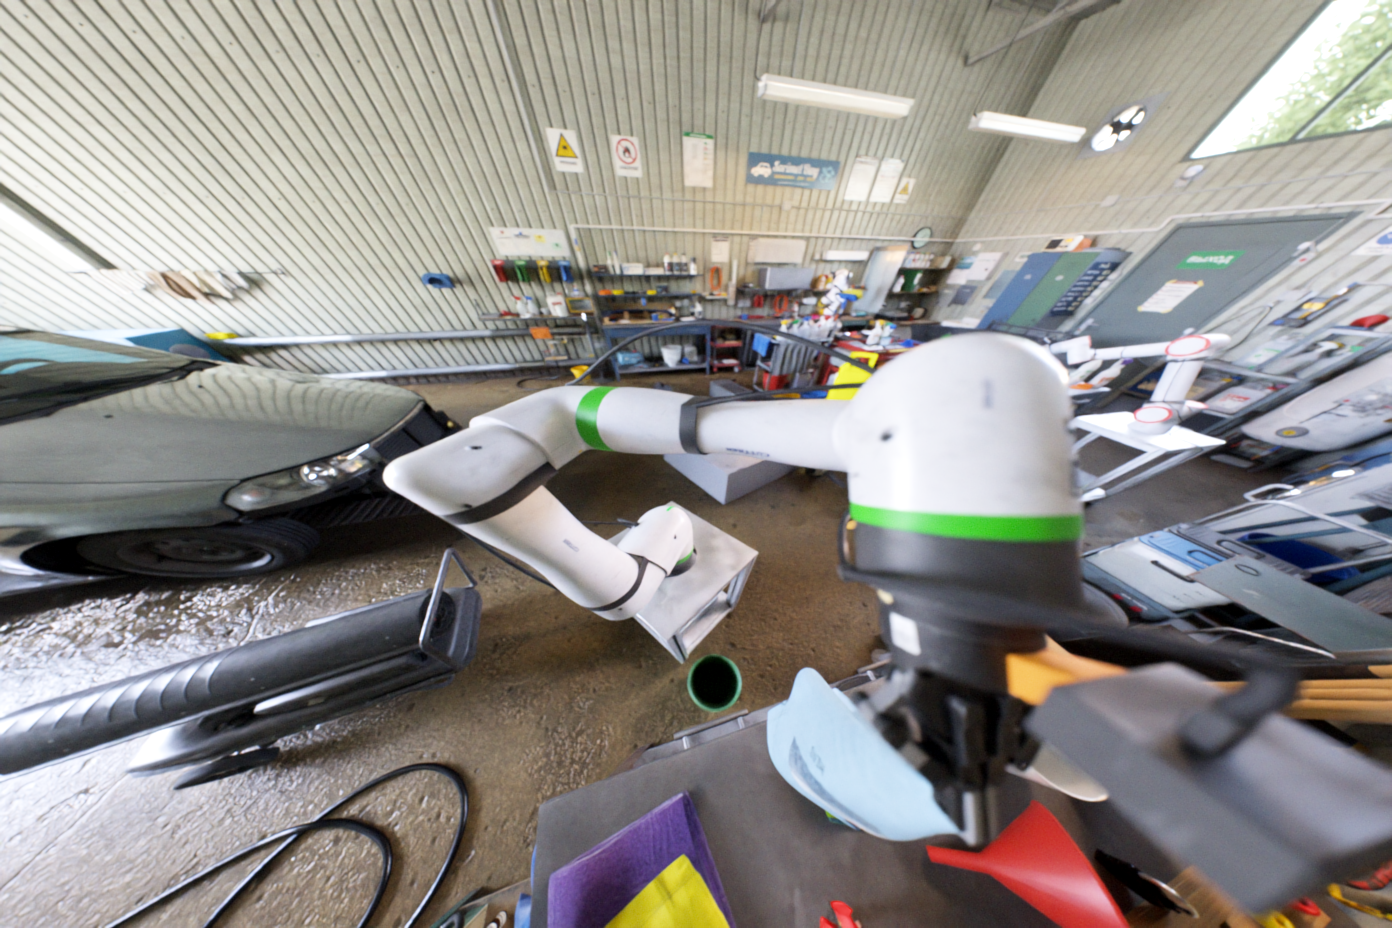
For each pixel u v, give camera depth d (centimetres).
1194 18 231.6
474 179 261.1
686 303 384.5
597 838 39.6
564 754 96.6
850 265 405.2
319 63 202.9
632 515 188.3
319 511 189.3
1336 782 8.0
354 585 145.7
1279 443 219.8
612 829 40.3
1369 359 204.3
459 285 315.1
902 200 359.0
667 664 118.6
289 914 72.5
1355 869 7.0
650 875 36.6
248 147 220.7
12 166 203.6
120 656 118.8
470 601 121.6
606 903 34.8
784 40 245.3
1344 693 42.8
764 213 334.1
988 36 272.2
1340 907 40.5
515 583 147.5
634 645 124.3
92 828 83.0
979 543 13.3
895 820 20.5
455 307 329.2
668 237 328.8
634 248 328.8
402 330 333.3
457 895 74.9
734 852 38.8
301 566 154.4
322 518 184.3
